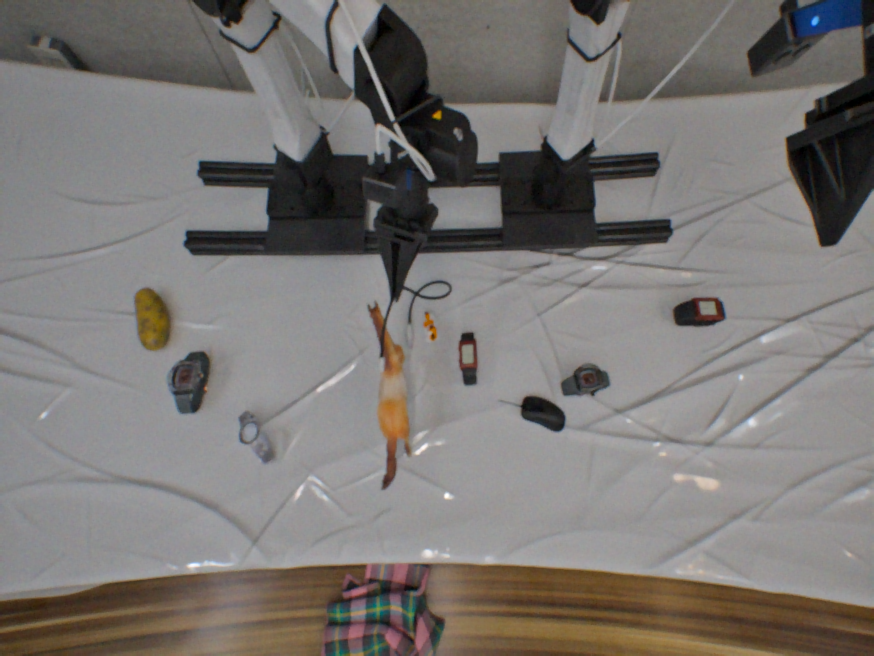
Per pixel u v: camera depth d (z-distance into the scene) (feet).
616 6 2.001
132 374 2.780
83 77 3.436
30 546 2.489
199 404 2.685
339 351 2.823
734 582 2.381
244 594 3.296
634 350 2.827
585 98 2.279
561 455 2.610
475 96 4.794
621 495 2.537
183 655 3.199
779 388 2.755
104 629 3.264
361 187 3.067
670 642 3.209
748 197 3.187
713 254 3.050
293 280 2.989
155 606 3.293
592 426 2.665
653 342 2.845
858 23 1.348
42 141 3.306
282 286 2.973
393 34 1.692
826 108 1.351
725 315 2.757
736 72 4.679
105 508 2.541
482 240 2.974
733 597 3.305
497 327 2.878
